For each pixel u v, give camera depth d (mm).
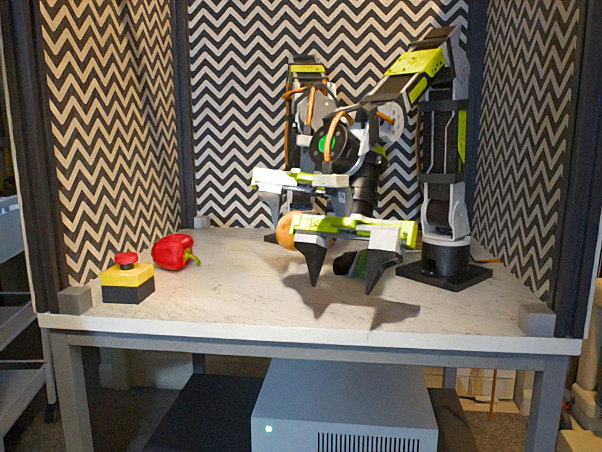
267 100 1298
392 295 817
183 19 1240
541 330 645
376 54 1236
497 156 1049
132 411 1633
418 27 1209
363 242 1201
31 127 671
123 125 1009
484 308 754
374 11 1214
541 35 804
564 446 1354
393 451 998
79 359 789
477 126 1207
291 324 696
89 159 881
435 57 704
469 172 1243
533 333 647
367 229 610
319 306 767
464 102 800
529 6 861
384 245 590
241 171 1351
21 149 681
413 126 1265
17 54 659
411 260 1035
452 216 840
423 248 905
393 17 1211
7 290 2297
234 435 1161
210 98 1316
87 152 873
